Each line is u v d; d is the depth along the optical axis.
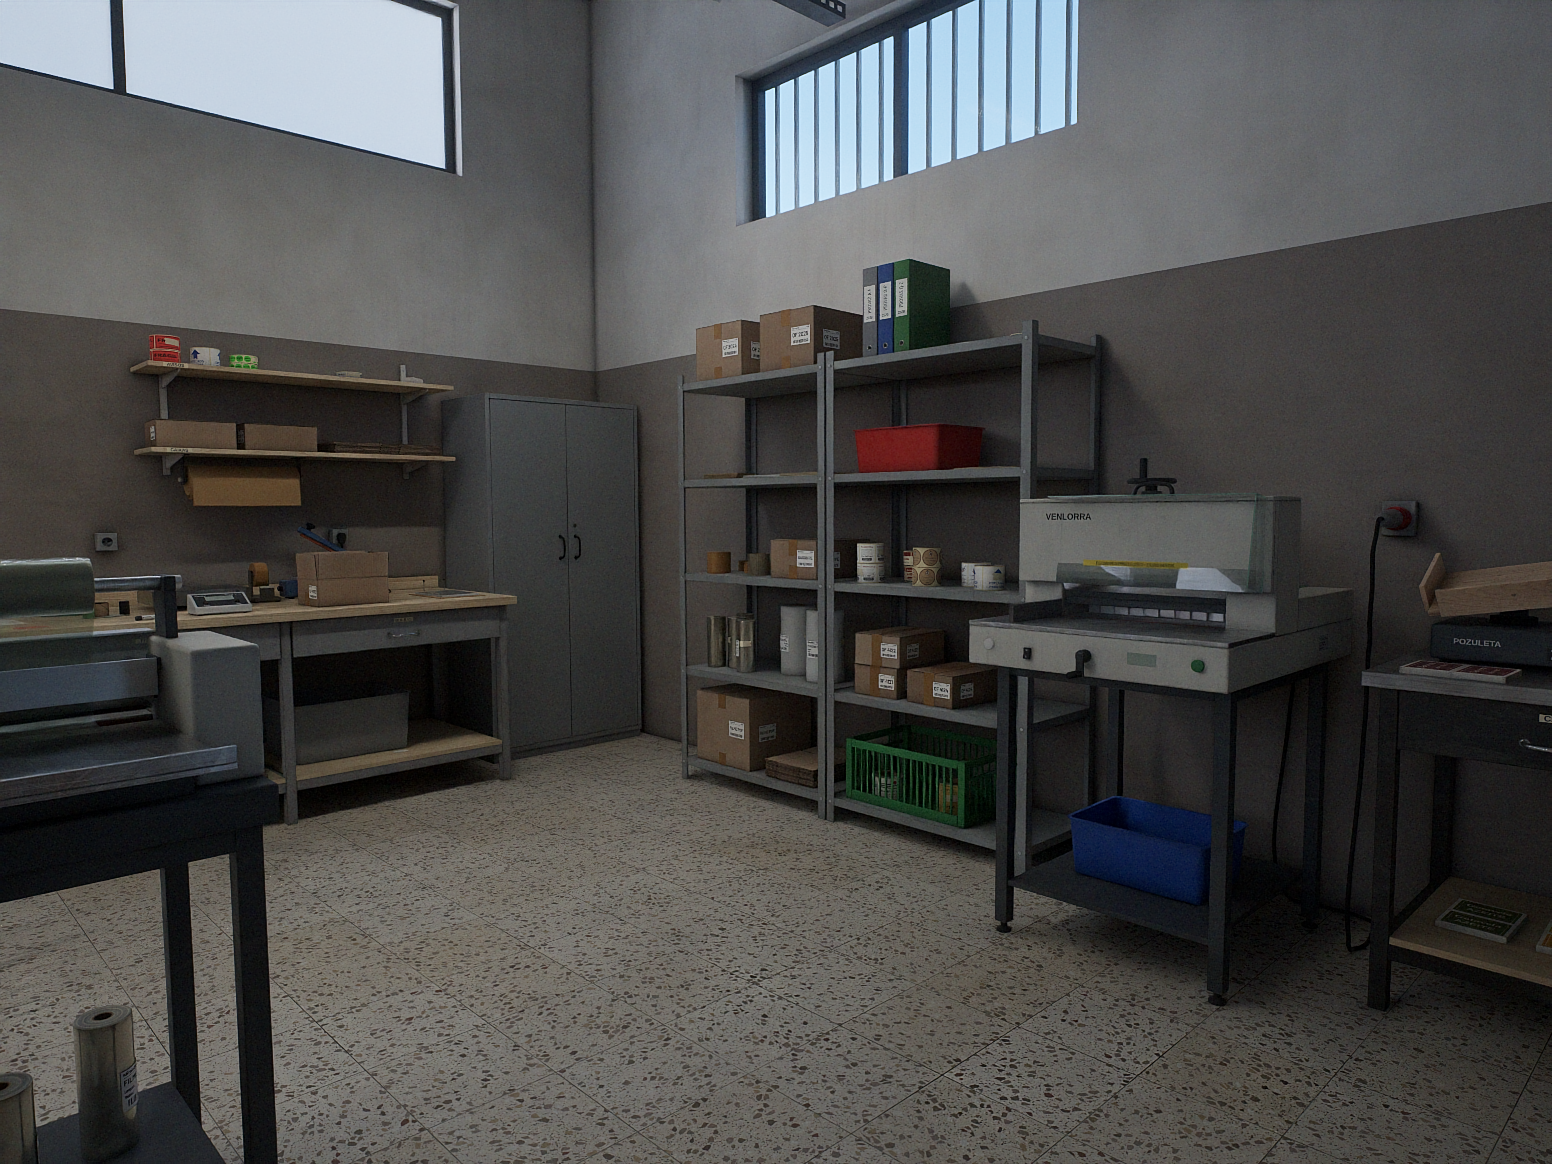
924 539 4.175
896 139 4.304
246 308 4.505
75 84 4.026
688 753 5.162
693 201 5.105
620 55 5.475
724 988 2.619
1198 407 3.335
